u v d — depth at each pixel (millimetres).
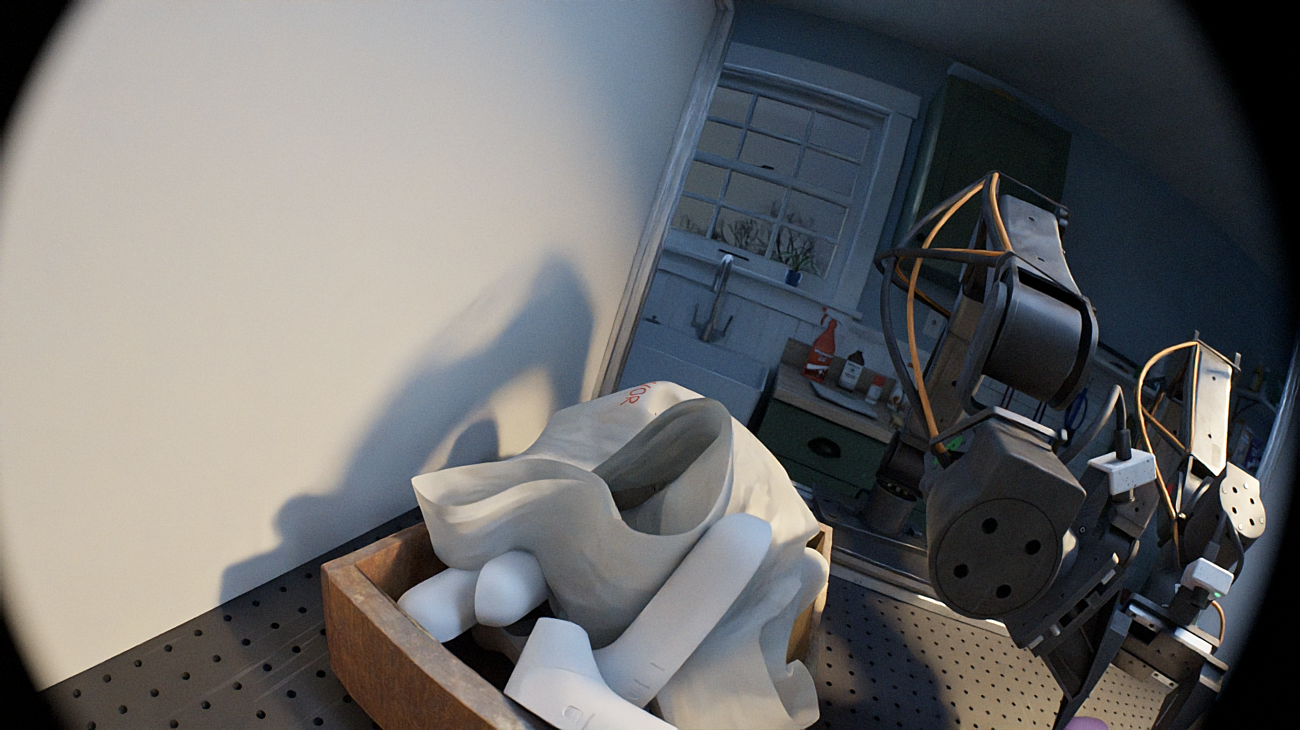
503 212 378
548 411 623
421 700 169
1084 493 121
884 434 1189
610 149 499
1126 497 170
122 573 142
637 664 188
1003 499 141
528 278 457
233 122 149
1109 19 656
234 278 184
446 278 347
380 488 355
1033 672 368
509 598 210
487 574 214
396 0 193
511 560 234
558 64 352
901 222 1553
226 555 217
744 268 1915
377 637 176
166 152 124
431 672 164
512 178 370
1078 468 1467
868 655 382
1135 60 711
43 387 94
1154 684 315
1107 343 1359
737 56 1707
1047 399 188
